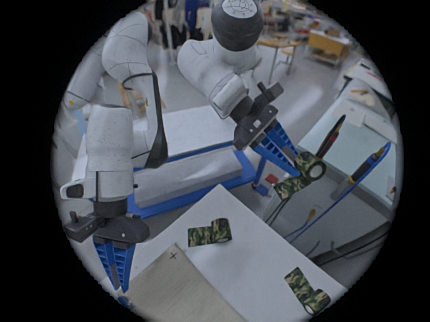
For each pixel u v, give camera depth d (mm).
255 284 347
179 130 880
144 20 333
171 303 308
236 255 390
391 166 530
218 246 403
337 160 534
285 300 323
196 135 858
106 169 247
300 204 771
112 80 3127
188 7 2683
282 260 385
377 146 605
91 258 999
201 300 318
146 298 308
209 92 325
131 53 317
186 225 435
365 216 531
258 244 410
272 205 959
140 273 343
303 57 4932
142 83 349
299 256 391
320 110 2582
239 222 448
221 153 1354
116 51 299
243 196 1446
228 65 338
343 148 580
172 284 335
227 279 353
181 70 337
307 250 947
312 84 3358
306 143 585
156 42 5540
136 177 1149
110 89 2822
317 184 631
